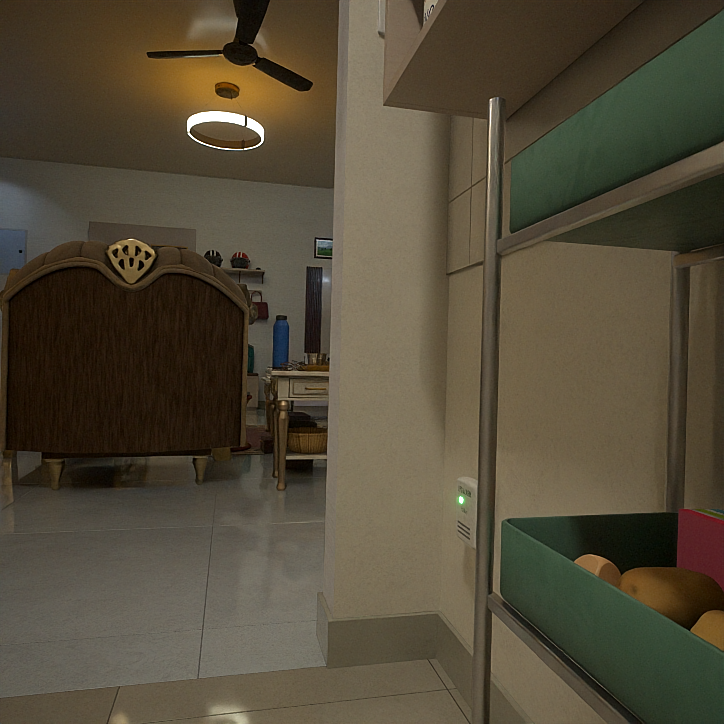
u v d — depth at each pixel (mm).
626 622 319
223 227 6823
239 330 2664
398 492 1165
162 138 5647
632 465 637
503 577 460
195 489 2609
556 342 791
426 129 1174
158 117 5153
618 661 325
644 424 620
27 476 2791
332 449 1192
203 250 6773
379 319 1153
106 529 1979
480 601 477
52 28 3790
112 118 5203
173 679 1072
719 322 529
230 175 6734
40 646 1181
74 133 5582
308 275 7041
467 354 1085
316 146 5747
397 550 1165
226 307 2610
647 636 303
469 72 785
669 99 298
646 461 616
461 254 1106
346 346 1138
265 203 6934
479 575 478
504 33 691
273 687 1055
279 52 4006
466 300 1096
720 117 266
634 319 640
